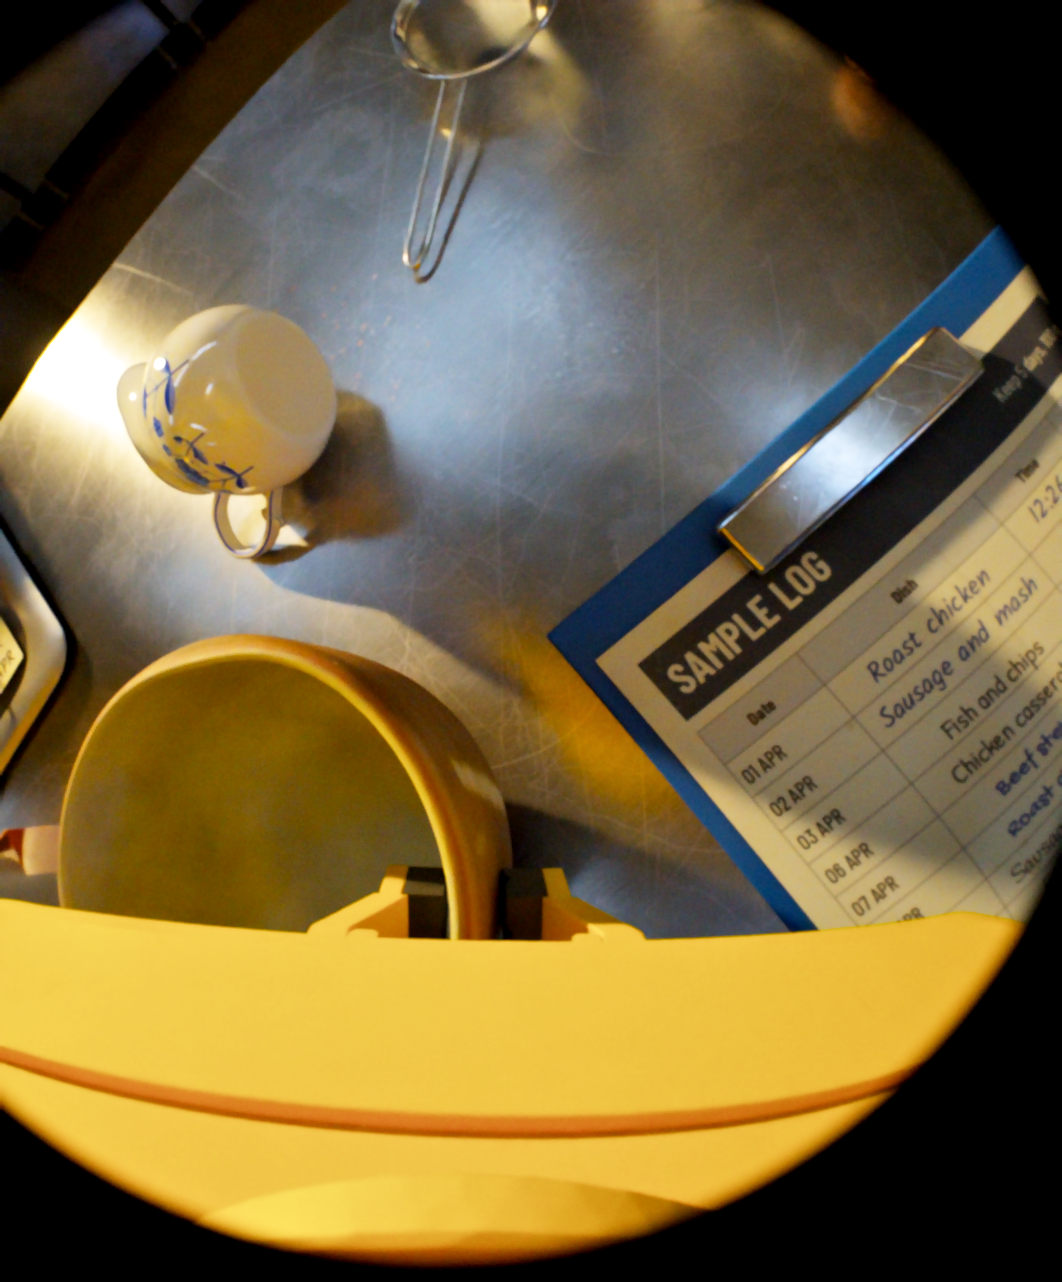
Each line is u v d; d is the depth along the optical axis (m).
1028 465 0.154
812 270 0.188
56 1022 0.068
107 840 0.168
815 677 0.170
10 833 0.225
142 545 0.277
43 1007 0.071
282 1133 0.057
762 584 0.178
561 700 0.200
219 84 1.603
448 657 0.216
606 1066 0.065
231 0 1.687
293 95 0.288
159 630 0.266
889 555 0.166
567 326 0.217
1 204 1.600
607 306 0.213
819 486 0.169
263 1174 0.051
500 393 0.223
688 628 0.185
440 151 0.248
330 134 0.273
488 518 0.218
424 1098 0.061
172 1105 0.060
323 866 0.204
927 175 0.176
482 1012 0.076
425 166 0.234
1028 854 0.140
